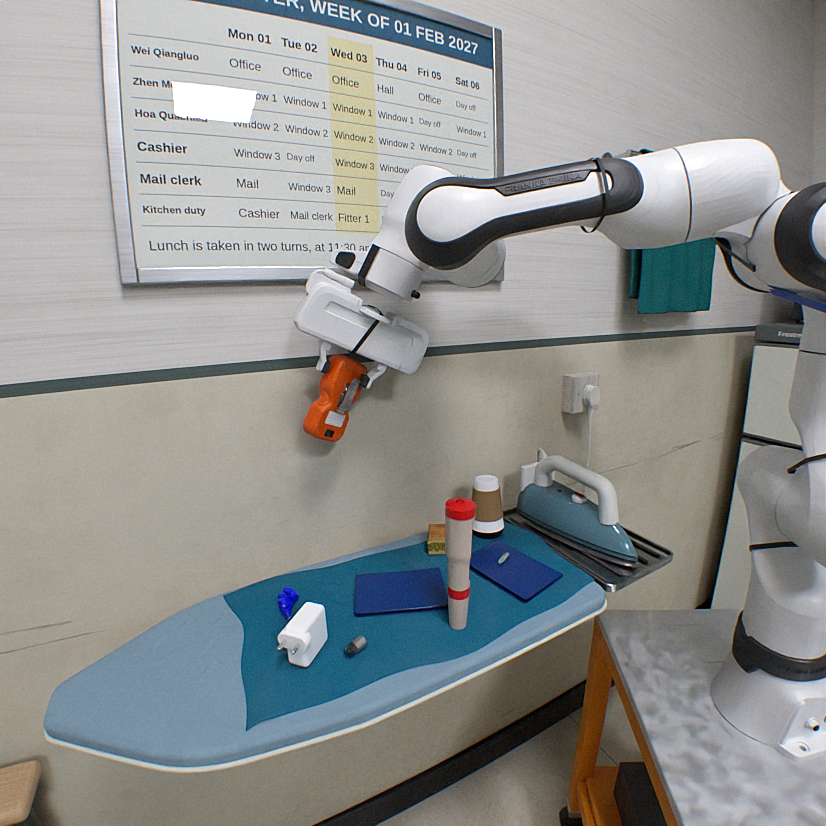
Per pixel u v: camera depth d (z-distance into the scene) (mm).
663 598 1371
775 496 493
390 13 626
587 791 827
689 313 1139
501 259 551
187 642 527
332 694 451
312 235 641
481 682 1021
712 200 417
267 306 640
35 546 549
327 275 561
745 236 439
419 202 449
